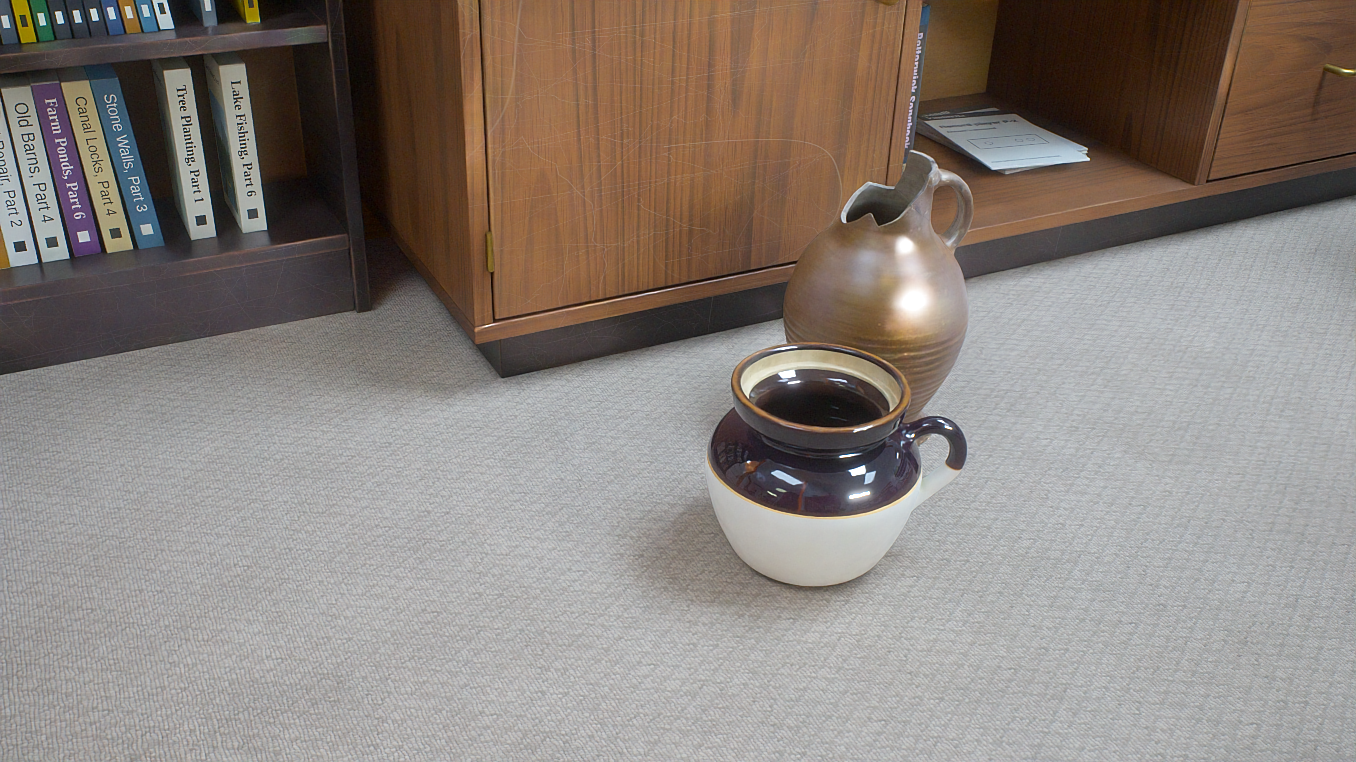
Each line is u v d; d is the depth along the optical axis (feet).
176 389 4.493
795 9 4.330
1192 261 5.694
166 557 3.694
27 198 4.449
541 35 3.961
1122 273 5.563
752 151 4.509
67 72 4.425
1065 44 6.172
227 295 4.783
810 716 3.229
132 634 3.412
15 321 4.477
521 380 4.619
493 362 4.665
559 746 3.117
